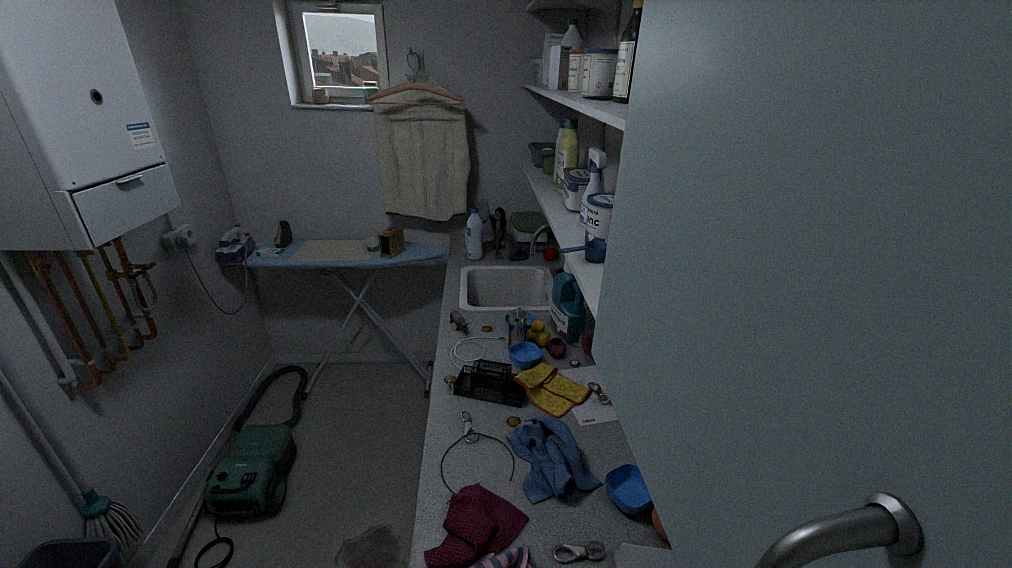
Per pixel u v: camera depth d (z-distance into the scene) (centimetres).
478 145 223.2
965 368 13.7
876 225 16.7
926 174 14.8
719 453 27.4
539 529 89.6
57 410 132.8
